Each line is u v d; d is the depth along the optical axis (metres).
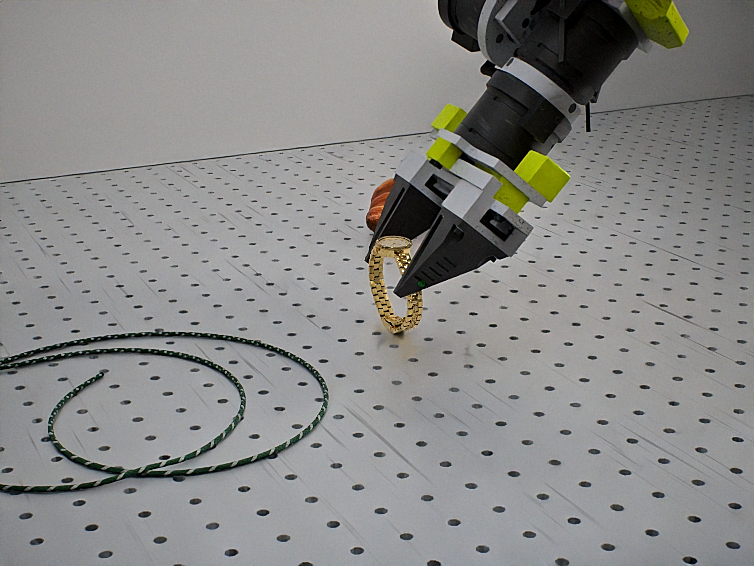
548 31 0.707
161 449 0.594
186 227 0.983
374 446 0.595
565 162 1.198
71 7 1.117
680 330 0.745
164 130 1.197
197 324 0.769
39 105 1.130
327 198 1.069
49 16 1.110
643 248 0.913
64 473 0.571
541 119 0.695
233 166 1.196
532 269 0.866
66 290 0.831
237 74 1.216
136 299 0.812
